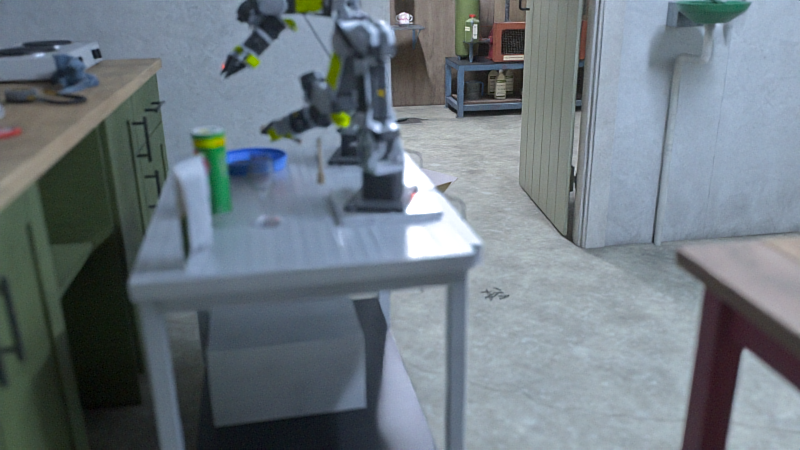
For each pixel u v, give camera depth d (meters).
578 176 3.199
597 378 2.230
